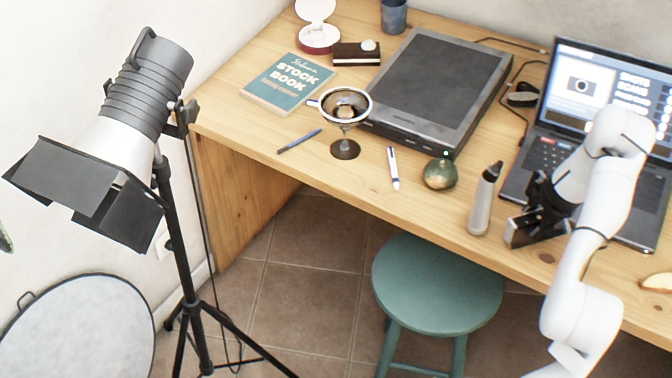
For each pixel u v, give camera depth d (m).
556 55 1.356
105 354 1.821
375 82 1.627
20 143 1.487
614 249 1.162
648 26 1.399
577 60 1.325
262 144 1.640
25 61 1.426
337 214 2.296
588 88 1.321
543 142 1.394
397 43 1.801
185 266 1.486
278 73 1.806
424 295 1.504
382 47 1.804
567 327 0.843
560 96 1.371
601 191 0.922
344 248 2.182
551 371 0.905
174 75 1.189
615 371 1.587
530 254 1.217
